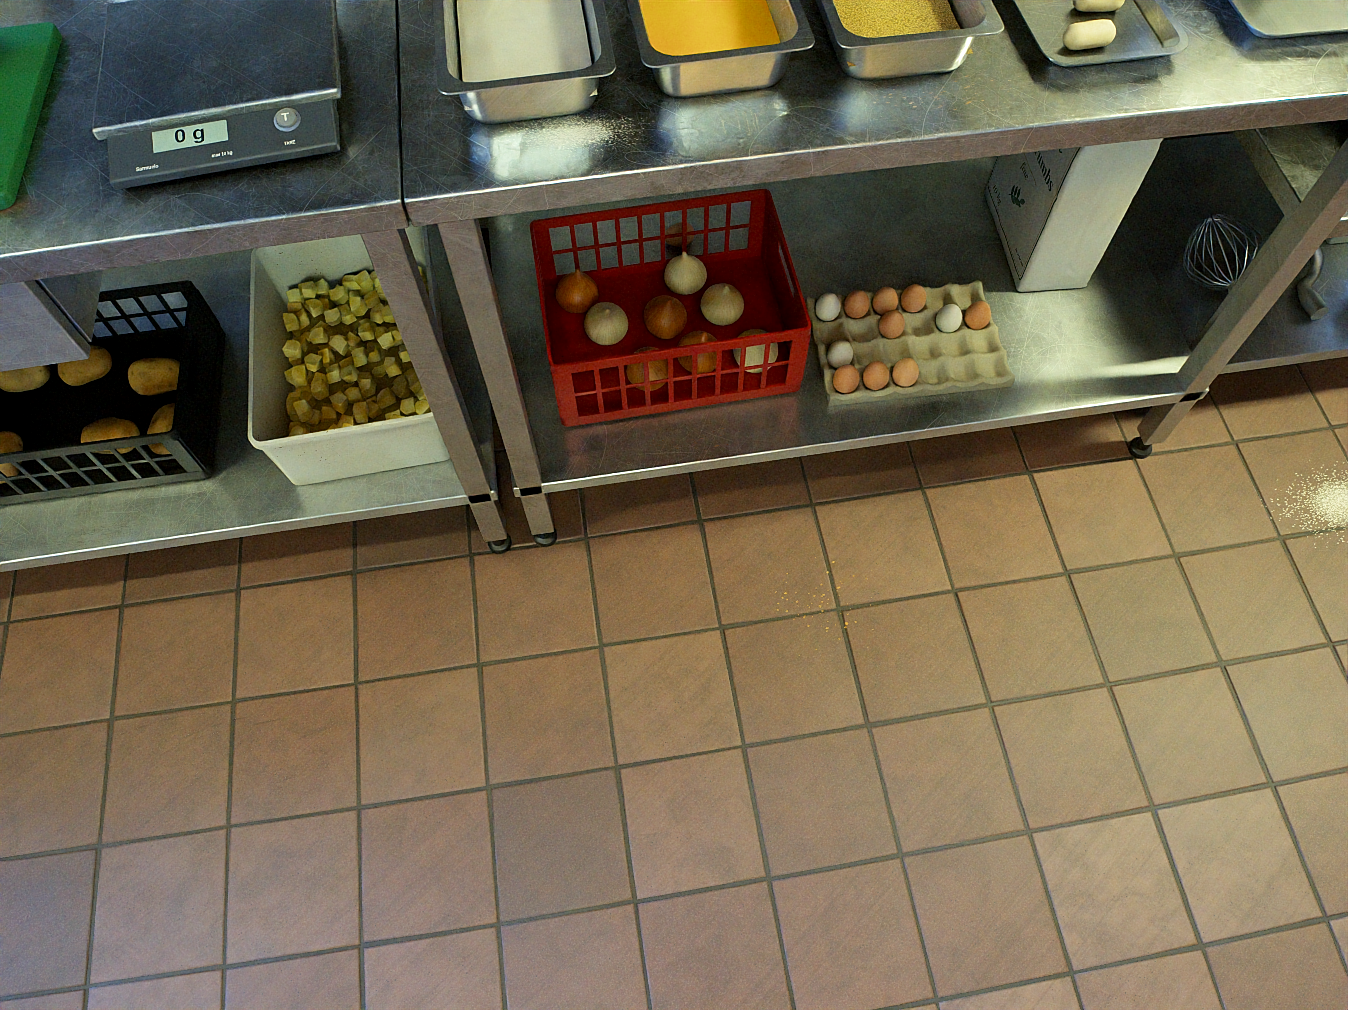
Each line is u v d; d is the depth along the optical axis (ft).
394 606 5.589
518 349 5.534
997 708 5.284
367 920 4.807
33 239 3.128
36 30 3.543
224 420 5.330
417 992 4.653
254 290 5.127
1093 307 5.646
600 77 3.453
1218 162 6.470
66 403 5.348
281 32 3.369
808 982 4.663
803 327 5.014
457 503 5.153
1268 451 6.022
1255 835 4.949
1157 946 4.712
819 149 3.282
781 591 5.615
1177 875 4.874
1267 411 6.161
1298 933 4.728
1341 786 5.057
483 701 5.335
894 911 4.808
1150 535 5.757
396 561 5.726
